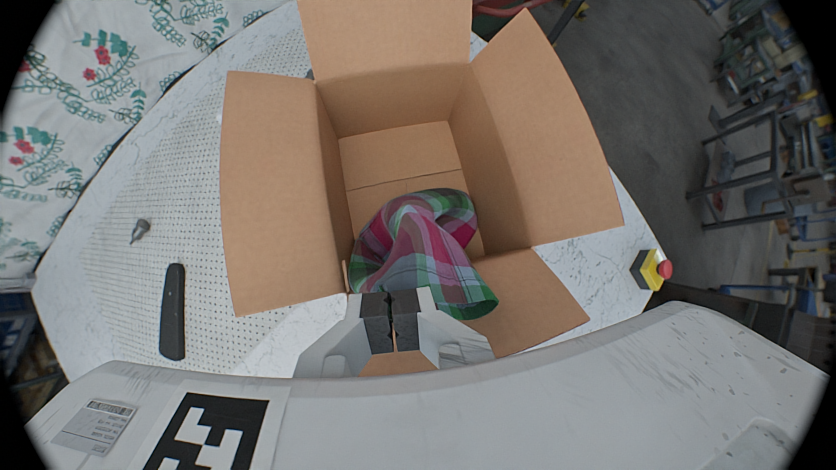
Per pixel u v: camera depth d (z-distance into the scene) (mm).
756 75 1656
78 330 311
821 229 2367
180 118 397
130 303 343
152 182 376
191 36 349
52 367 803
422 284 140
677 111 1737
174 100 399
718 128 1842
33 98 171
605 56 1674
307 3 187
